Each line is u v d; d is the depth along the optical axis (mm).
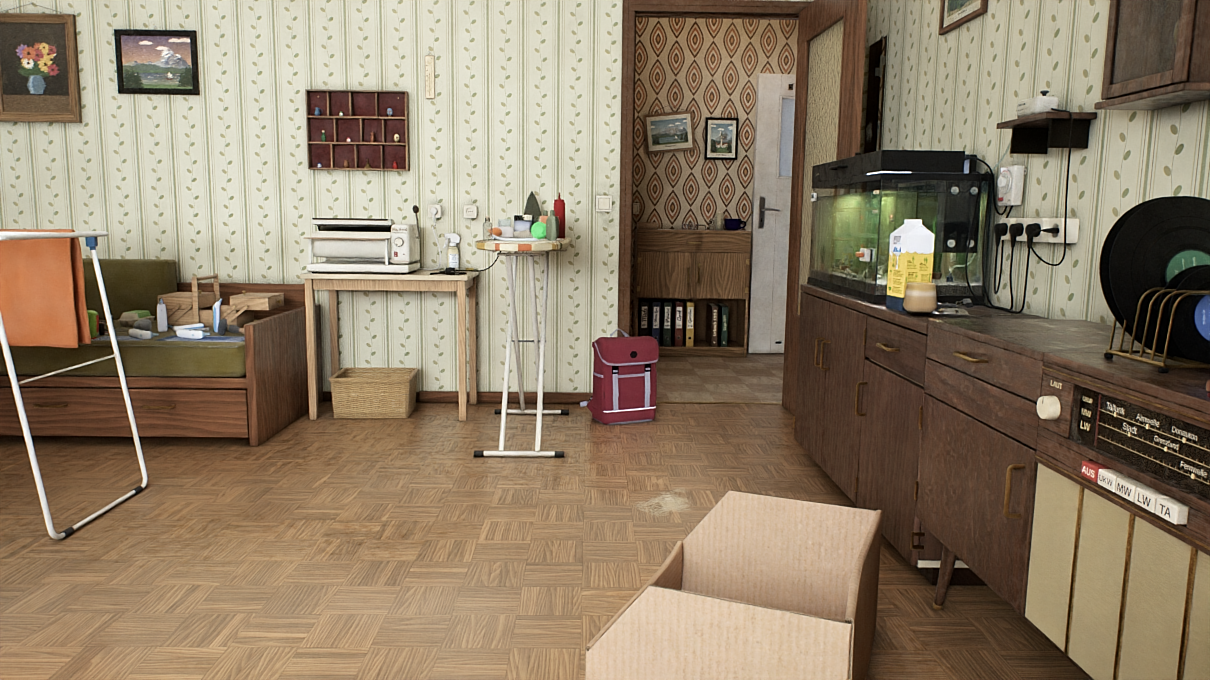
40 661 1817
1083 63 2145
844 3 3459
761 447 3603
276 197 4236
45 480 3034
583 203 4265
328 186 4233
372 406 4011
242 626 1983
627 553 2445
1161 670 1235
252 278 4290
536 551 2450
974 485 1826
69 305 2801
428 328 4340
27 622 1988
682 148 6043
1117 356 1512
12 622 1987
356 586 2204
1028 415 1605
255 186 4227
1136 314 1424
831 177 3075
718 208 6129
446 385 4383
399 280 3910
